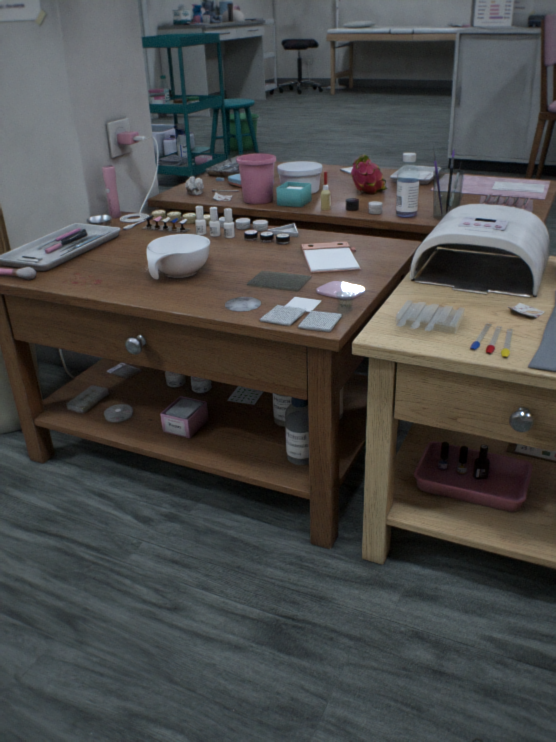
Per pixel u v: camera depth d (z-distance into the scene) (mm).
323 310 1118
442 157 4283
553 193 1725
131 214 1664
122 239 1499
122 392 1564
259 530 1316
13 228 1776
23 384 1429
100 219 1607
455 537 1127
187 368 1211
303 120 5797
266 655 1060
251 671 1035
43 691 1012
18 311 1335
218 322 1103
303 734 940
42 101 1551
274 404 1402
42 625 1125
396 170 2002
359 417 1436
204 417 1429
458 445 1351
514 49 3545
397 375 1033
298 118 5907
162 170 3782
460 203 1663
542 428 970
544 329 1028
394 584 1181
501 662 1030
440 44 7298
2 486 1463
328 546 1259
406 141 4797
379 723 950
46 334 1331
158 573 1224
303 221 1672
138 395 1550
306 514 1352
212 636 1096
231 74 7147
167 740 938
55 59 1484
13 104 1591
